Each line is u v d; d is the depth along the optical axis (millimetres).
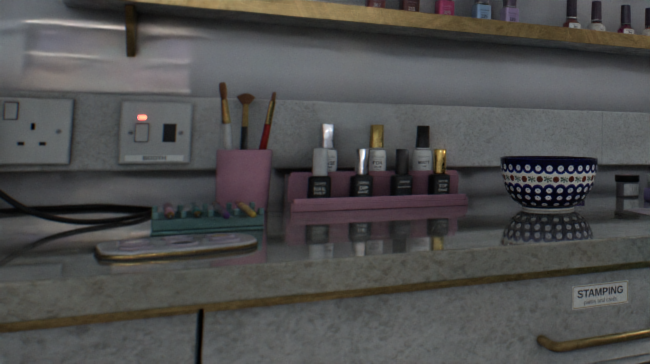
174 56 1007
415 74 1185
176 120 953
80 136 905
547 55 1316
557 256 711
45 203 922
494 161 1194
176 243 618
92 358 533
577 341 707
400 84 1171
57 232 726
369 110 1093
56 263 561
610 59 1387
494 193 1244
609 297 769
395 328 650
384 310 646
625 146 1332
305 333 611
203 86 1023
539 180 970
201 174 1015
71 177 938
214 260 584
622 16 1342
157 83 994
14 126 864
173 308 545
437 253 648
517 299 714
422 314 664
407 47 1181
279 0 983
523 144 1224
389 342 646
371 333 639
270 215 899
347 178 1019
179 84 1008
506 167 1000
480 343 691
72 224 788
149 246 601
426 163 1088
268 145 1017
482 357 691
